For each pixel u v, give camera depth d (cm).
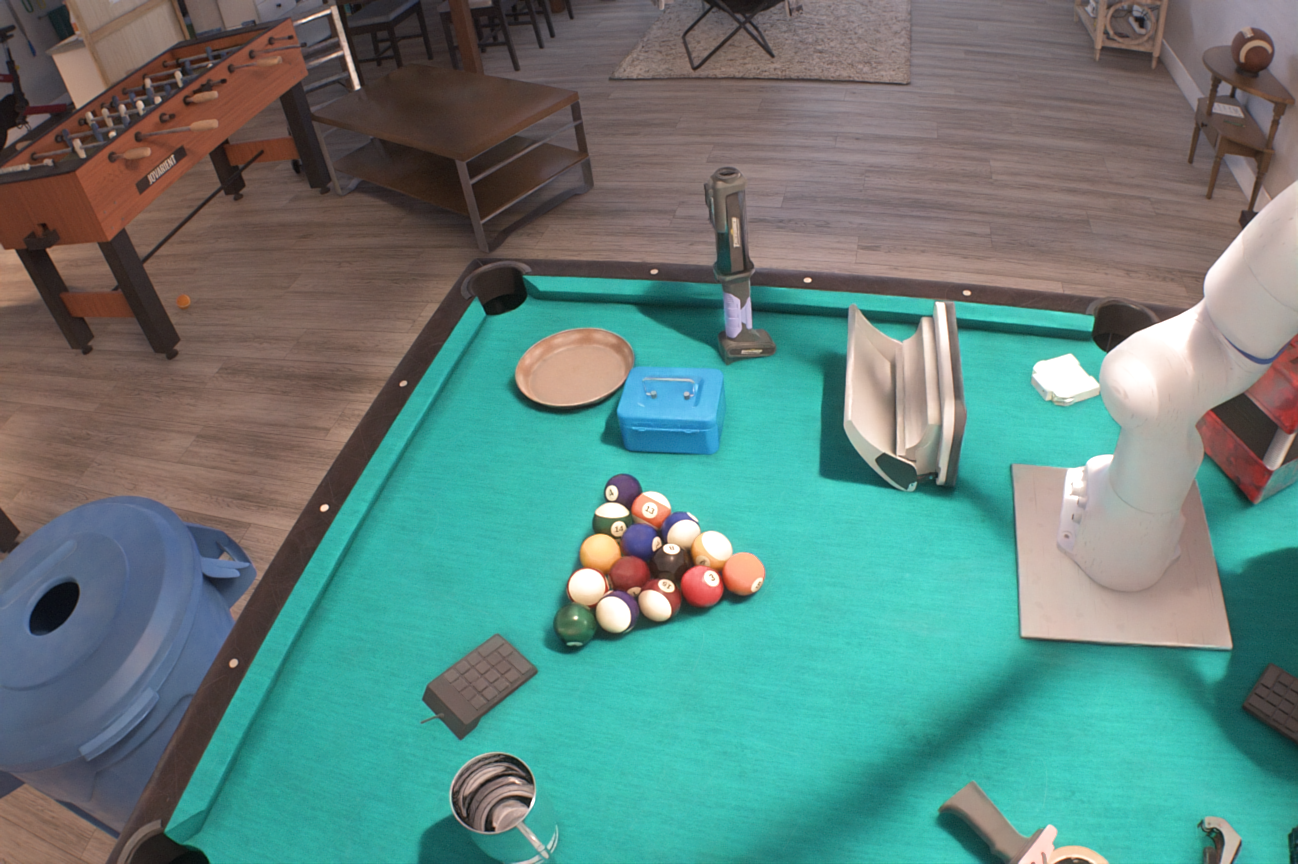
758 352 146.2
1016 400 133.0
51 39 640.7
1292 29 259.0
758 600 112.7
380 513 131.9
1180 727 90.2
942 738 95.3
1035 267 283.4
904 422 123.5
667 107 409.8
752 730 99.6
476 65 456.2
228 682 107.0
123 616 123.2
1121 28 428.3
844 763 95.0
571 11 538.6
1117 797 85.9
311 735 104.8
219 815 96.8
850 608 110.0
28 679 114.1
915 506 120.5
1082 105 378.0
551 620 114.3
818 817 90.8
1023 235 298.3
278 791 99.1
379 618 117.5
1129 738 90.7
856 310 132.5
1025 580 107.9
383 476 132.1
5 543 236.8
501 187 332.8
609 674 107.4
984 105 382.2
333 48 591.5
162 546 133.5
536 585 118.7
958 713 97.2
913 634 105.9
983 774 91.2
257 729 105.9
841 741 97.0
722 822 91.8
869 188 331.6
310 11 395.0
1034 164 336.5
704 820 92.3
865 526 119.2
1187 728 89.9
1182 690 93.5
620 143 385.2
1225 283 71.1
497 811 92.9
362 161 374.9
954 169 337.6
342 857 92.3
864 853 86.9
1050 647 101.4
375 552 126.3
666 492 128.2
